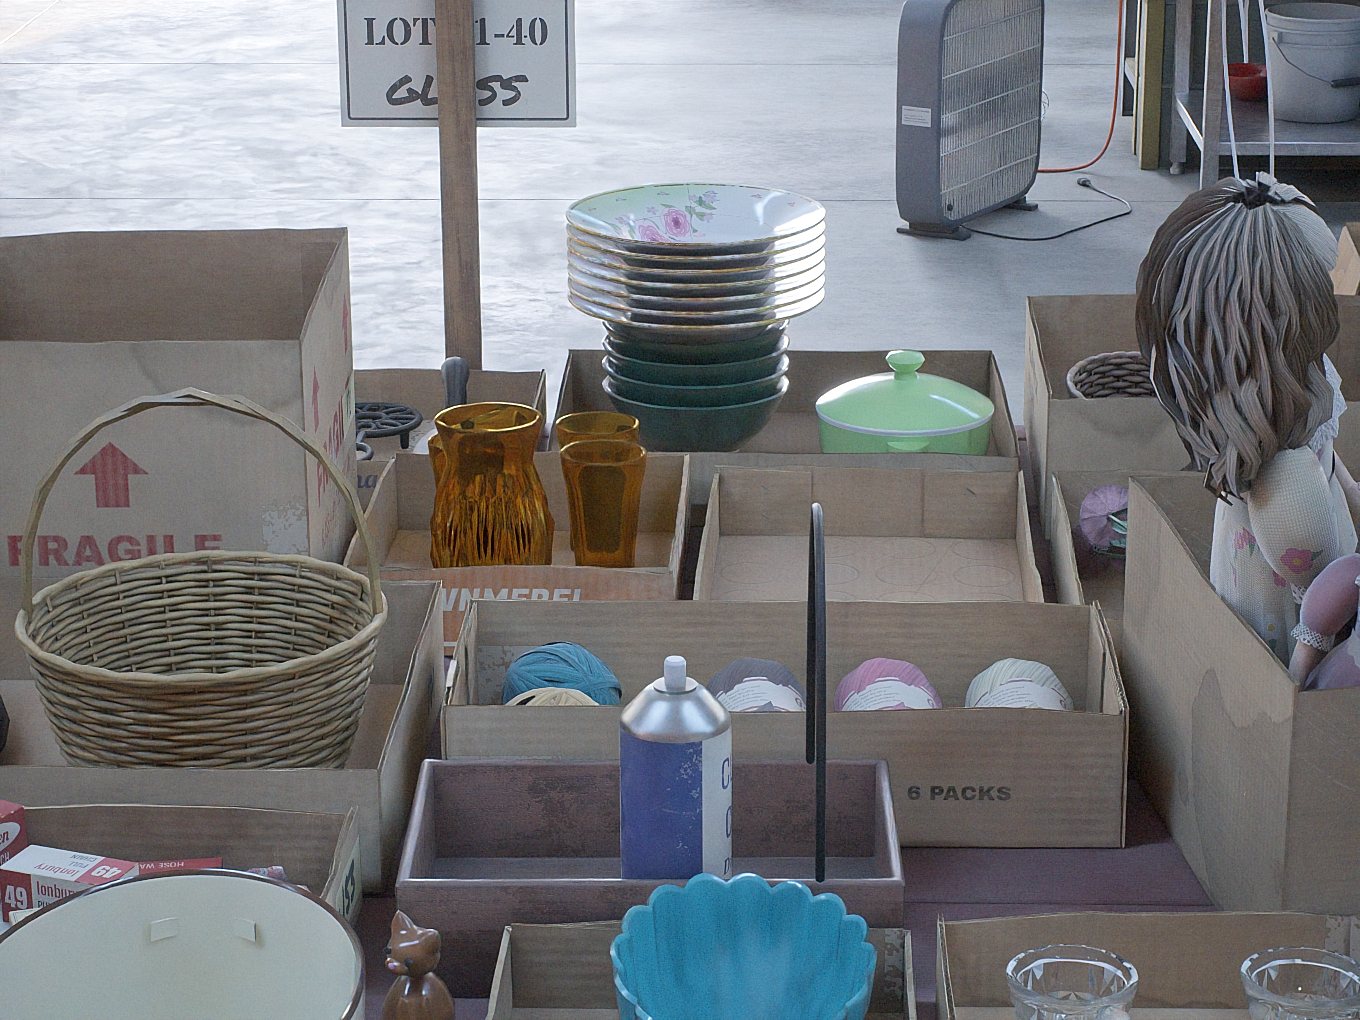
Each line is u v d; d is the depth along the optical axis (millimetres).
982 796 2092
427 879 1887
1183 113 7479
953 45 6964
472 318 3022
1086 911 2015
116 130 8297
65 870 1899
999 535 2690
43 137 8217
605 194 2930
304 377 2340
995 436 2947
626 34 9624
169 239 2661
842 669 2284
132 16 9979
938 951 1839
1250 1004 1870
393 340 6320
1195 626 2029
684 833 1883
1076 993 1871
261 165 7880
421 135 8216
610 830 2069
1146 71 7709
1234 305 1801
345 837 1980
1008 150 7467
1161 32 7679
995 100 7190
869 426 2750
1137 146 7904
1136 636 2191
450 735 2088
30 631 2173
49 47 9464
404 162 7905
